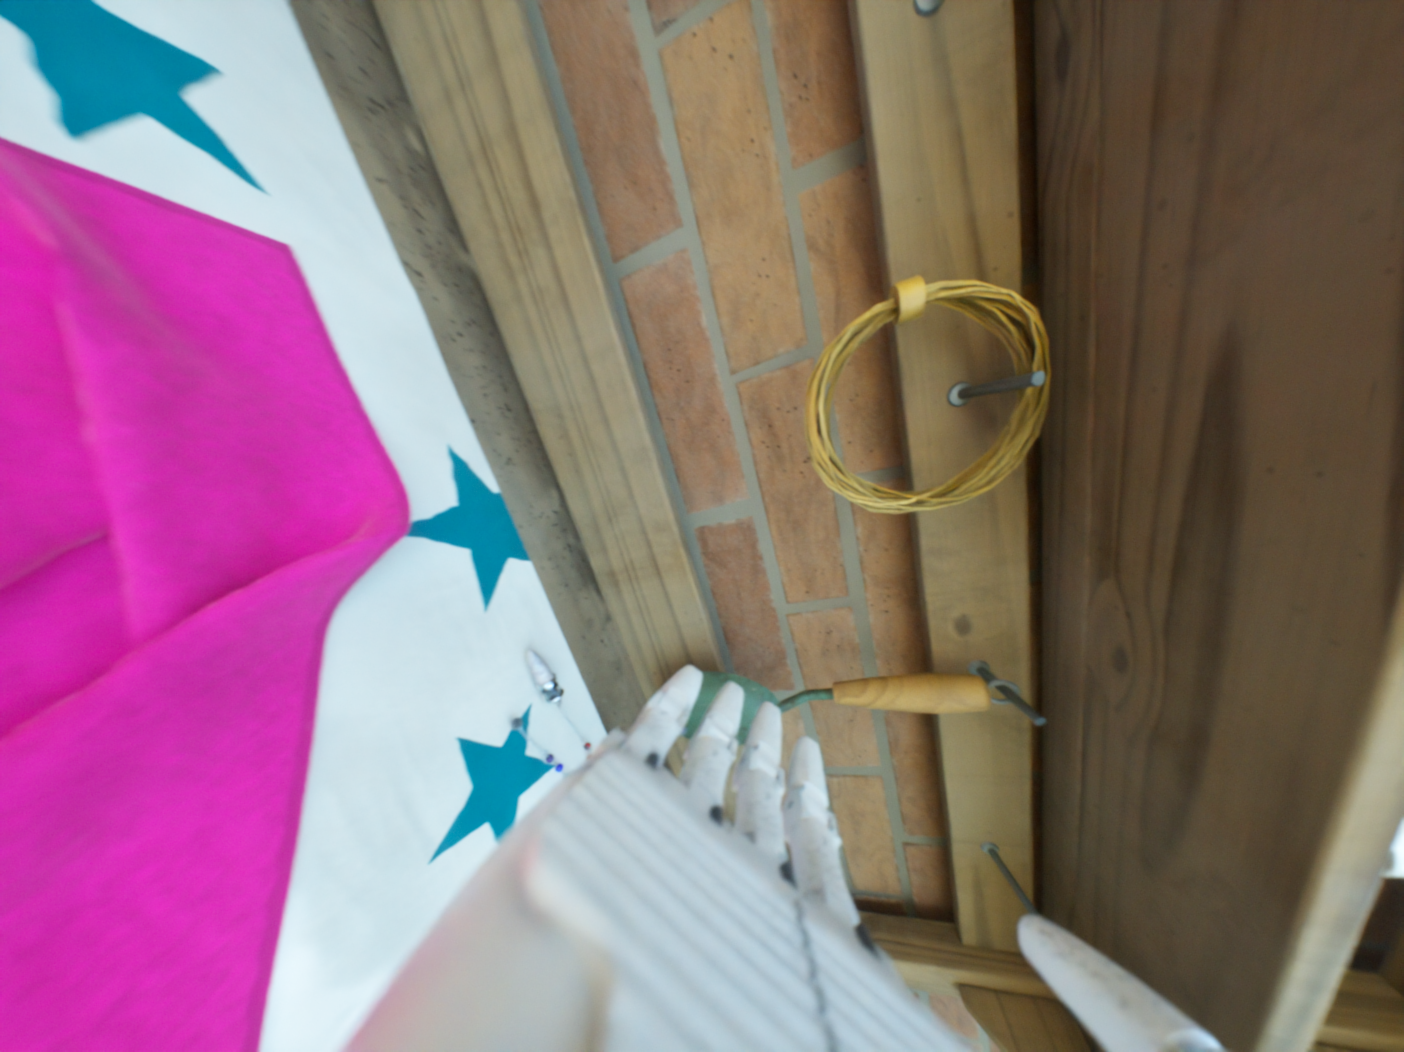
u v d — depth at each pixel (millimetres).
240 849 116
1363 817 119
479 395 250
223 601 114
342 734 147
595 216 273
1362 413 100
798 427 286
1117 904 248
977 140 183
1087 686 236
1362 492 103
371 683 160
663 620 341
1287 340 112
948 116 183
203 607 115
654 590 331
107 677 93
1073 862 294
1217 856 168
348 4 210
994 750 300
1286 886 141
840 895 83
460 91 233
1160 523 165
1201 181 125
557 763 252
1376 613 104
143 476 105
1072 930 317
